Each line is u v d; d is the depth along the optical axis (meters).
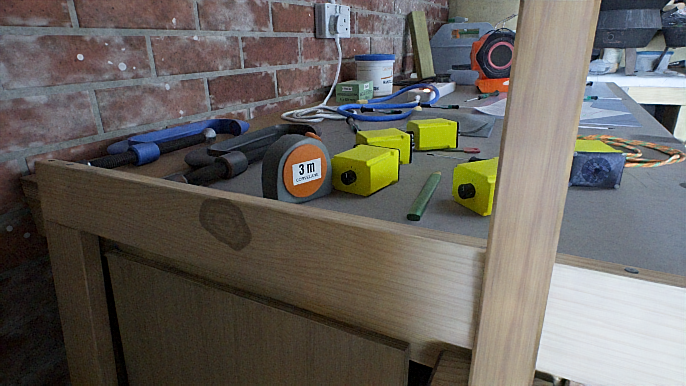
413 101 1.081
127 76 0.636
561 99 0.146
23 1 0.500
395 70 1.661
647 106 1.929
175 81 0.717
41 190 0.453
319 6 1.059
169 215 0.360
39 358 0.578
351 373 0.332
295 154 0.385
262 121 0.865
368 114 0.919
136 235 0.389
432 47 1.755
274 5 0.923
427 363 0.311
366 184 0.422
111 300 0.621
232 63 0.834
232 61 0.833
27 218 0.539
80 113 0.580
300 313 0.348
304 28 1.042
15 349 0.549
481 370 0.180
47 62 0.533
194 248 0.354
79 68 0.570
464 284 0.247
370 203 0.410
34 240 0.551
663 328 0.203
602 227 0.347
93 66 0.587
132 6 0.626
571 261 0.224
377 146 0.472
